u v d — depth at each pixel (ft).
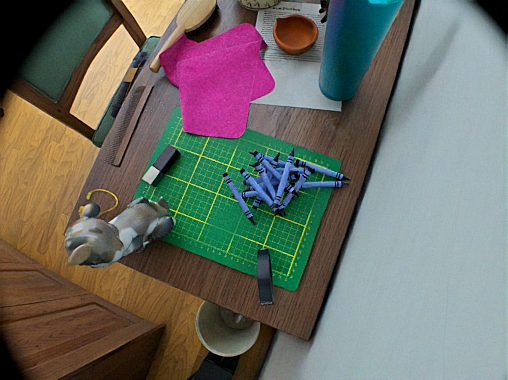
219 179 1.356
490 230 0.386
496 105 0.459
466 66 0.635
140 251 1.199
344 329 0.908
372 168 1.397
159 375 3.537
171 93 1.449
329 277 1.285
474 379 0.304
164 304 3.680
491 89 0.488
